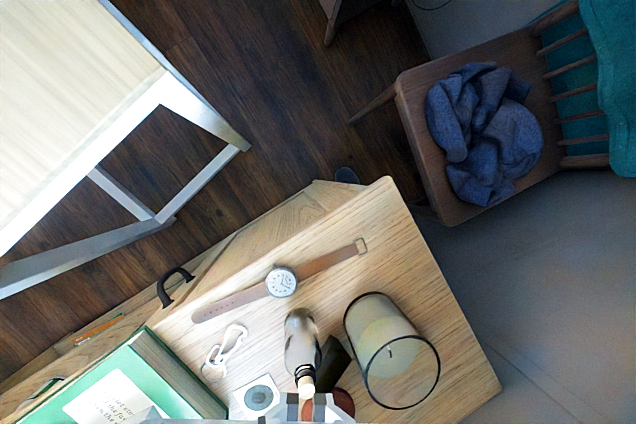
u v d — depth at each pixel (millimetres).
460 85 496
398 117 1022
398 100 609
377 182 298
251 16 894
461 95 528
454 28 849
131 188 906
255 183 970
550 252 539
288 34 920
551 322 417
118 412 247
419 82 554
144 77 250
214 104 912
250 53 909
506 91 566
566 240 543
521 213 705
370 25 959
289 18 913
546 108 610
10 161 242
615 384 314
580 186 671
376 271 307
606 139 543
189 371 285
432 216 674
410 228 307
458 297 567
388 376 264
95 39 239
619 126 509
